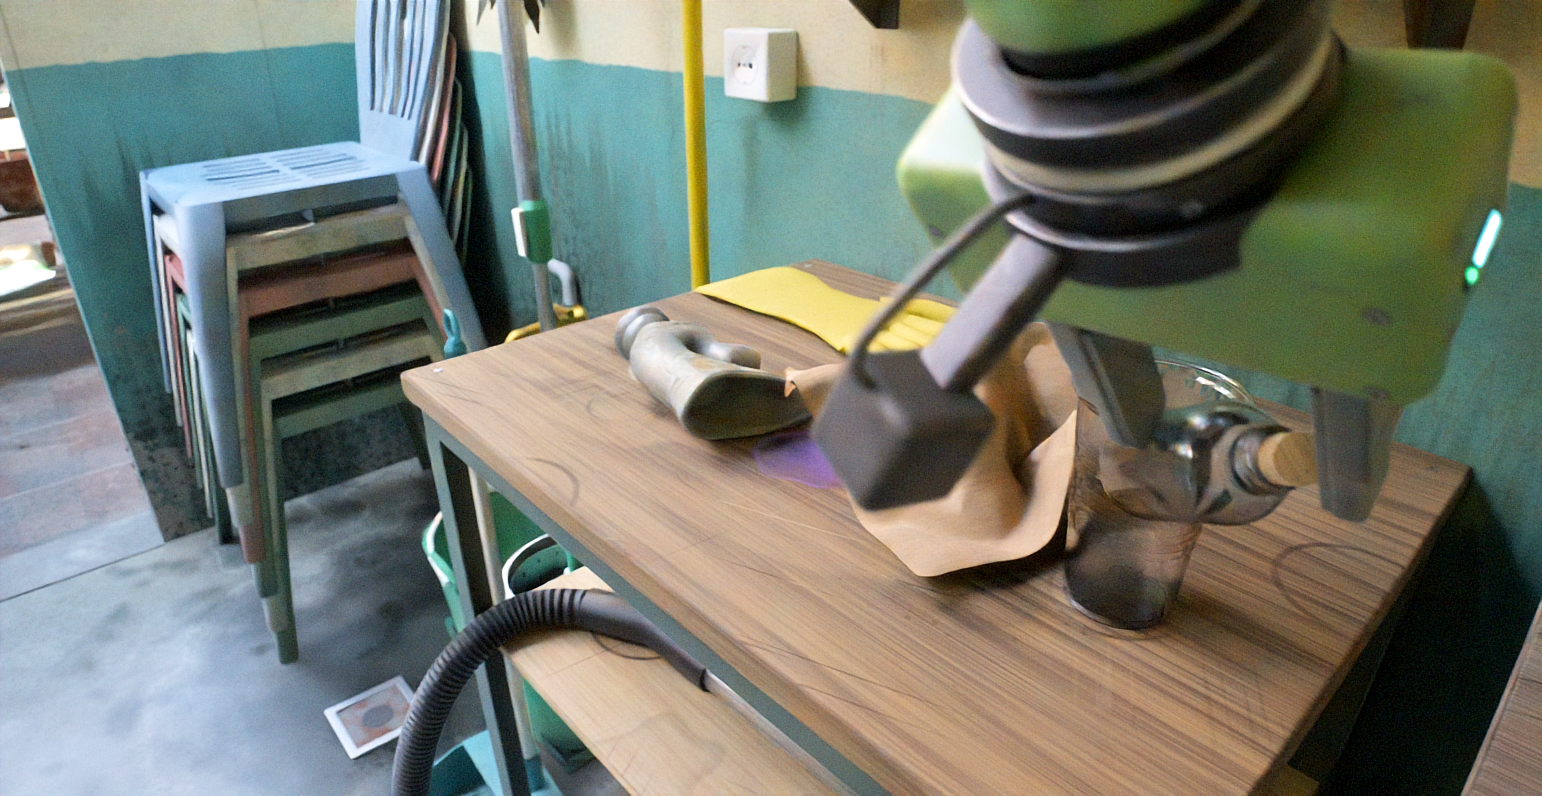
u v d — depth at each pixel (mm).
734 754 659
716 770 645
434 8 1379
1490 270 512
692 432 559
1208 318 172
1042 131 143
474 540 776
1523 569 543
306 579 1719
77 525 1879
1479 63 136
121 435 2267
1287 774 632
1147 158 138
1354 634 405
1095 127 137
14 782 1250
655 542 479
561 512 519
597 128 1212
